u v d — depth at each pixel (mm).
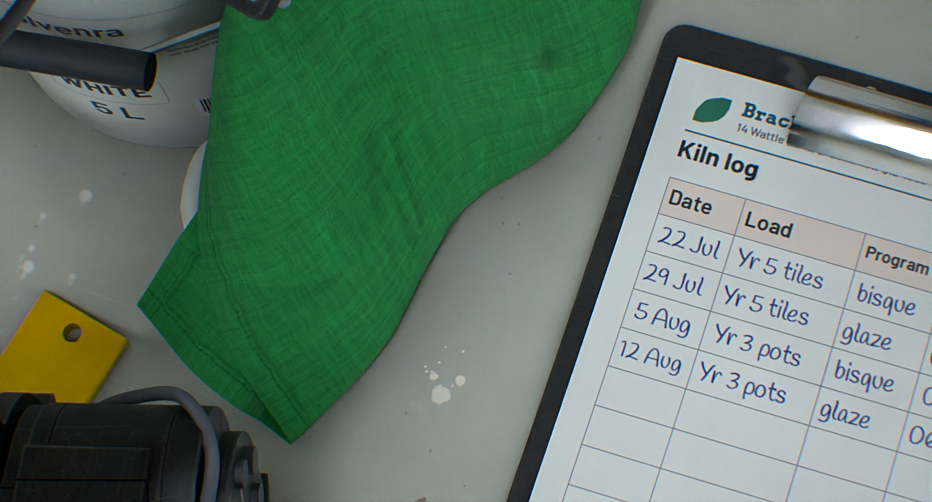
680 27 945
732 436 878
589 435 883
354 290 857
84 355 909
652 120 931
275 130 803
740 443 876
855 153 913
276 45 784
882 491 865
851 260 900
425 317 911
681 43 942
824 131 914
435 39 833
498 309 910
